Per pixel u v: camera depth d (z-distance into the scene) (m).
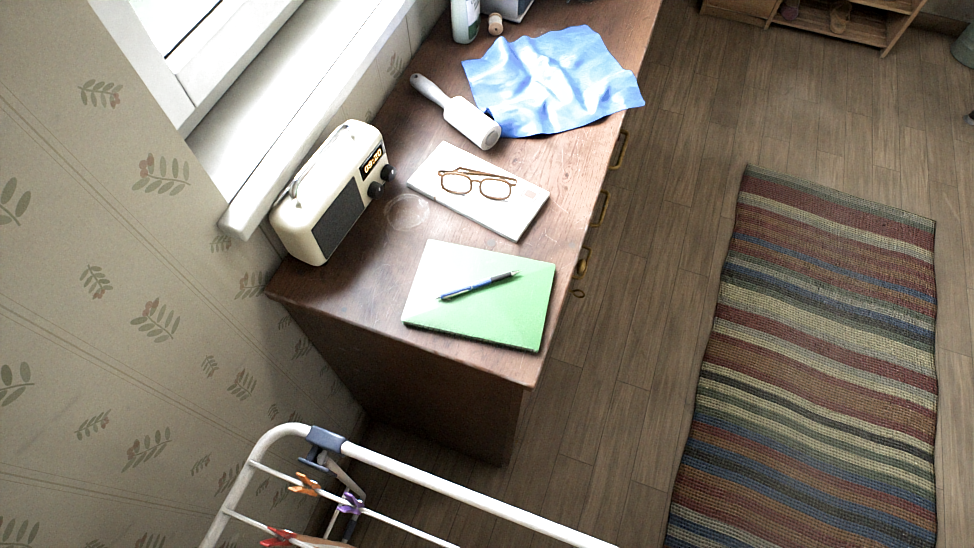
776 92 2.265
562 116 0.994
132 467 0.688
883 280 1.813
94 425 0.606
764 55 2.380
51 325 0.517
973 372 1.657
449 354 0.780
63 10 0.438
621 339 1.712
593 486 1.496
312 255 0.796
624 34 1.130
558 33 1.122
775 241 1.888
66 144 0.476
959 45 2.355
